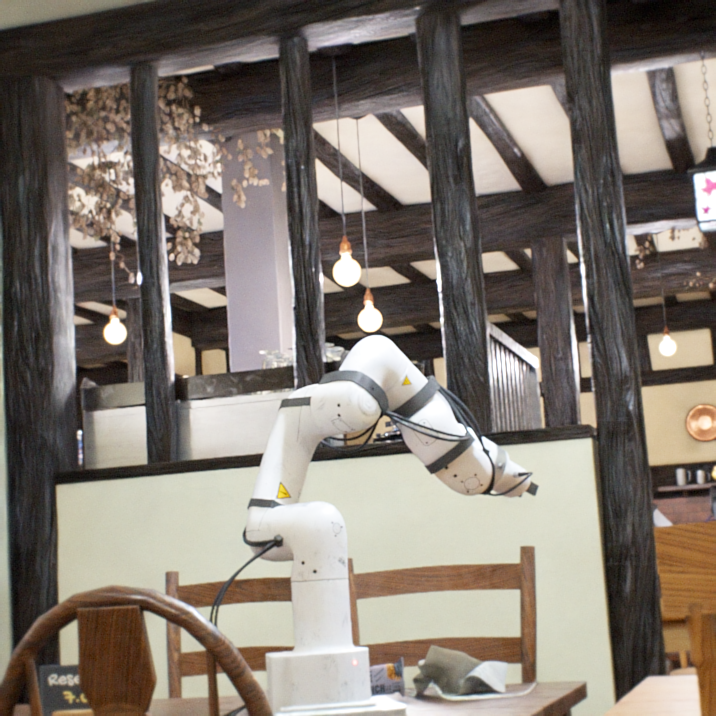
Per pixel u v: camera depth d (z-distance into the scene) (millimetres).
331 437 2251
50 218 4841
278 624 4427
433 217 4531
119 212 5586
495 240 7988
